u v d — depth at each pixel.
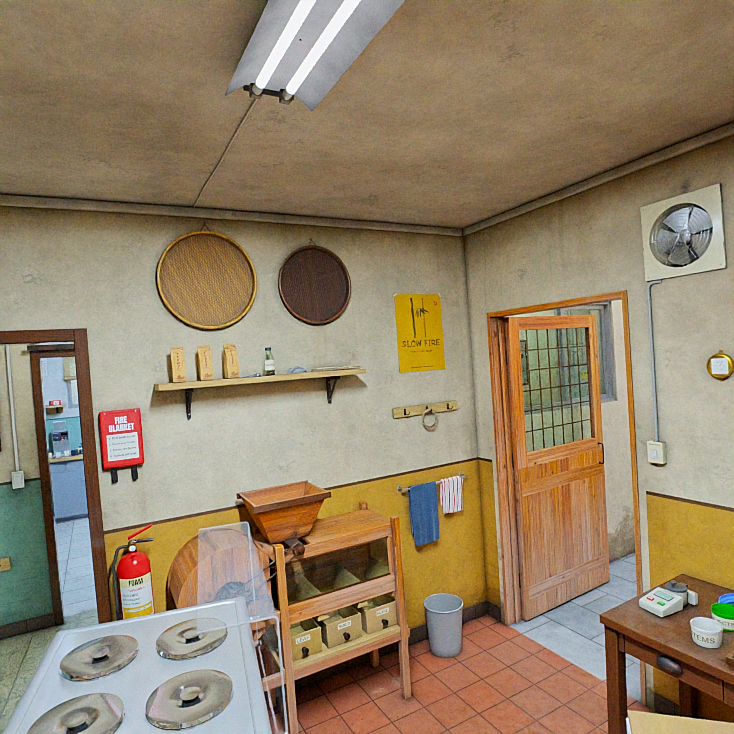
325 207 2.737
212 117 1.660
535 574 3.375
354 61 1.402
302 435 2.852
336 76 1.340
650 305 2.306
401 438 3.170
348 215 2.919
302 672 2.380
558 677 2.736
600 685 2.638
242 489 2.681
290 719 2.341
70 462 6.425
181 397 2.541
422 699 2.645
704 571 2.174
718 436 2.092
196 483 2.567
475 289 3.378
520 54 1.417
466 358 3.435
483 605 3.461
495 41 1.349
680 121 1.915
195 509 2.562
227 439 2.648
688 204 2.157
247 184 2.304
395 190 2.536
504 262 3.124
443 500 3.234
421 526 3.146
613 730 1.962
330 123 1.767
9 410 3.586
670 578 2.313
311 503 2.483
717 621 1.803
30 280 2.233
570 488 3.577
